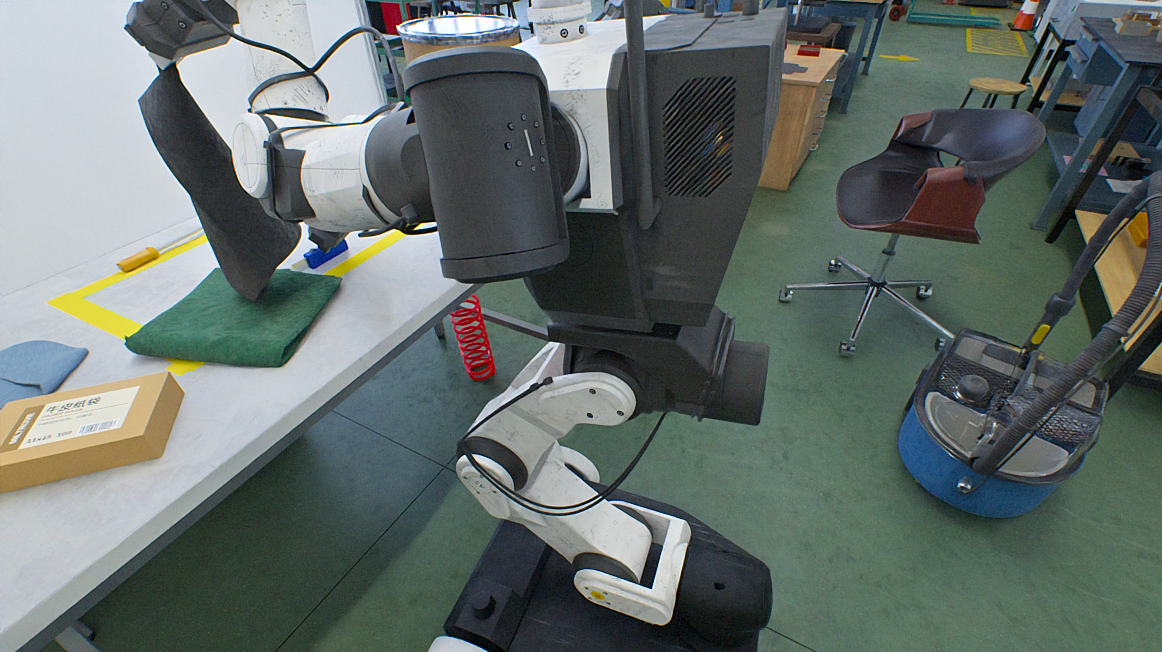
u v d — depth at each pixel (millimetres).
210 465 677
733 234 492
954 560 1401
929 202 1603
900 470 1624
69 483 657
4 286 970
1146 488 1570
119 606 1317
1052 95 3334
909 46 6417
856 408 1823
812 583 1355
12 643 532
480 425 857
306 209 492
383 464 1649
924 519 1494
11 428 667
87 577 577
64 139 984
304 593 1340
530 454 916
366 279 1013
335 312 931
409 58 2473
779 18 481
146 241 1131
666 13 671
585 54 439
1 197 933
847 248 2669
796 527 1477
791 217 2935
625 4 372
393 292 978
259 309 890
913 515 1504
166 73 672
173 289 989
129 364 827
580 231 517
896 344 2087
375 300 959
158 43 594
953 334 1979
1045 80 3896
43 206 985
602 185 463
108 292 982
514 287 2409
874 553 1417
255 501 1548
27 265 989
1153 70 2290
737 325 2185
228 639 1257
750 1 510
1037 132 1576
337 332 887
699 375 657
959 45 6450
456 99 337
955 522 1487
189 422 734
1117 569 1380
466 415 1806
